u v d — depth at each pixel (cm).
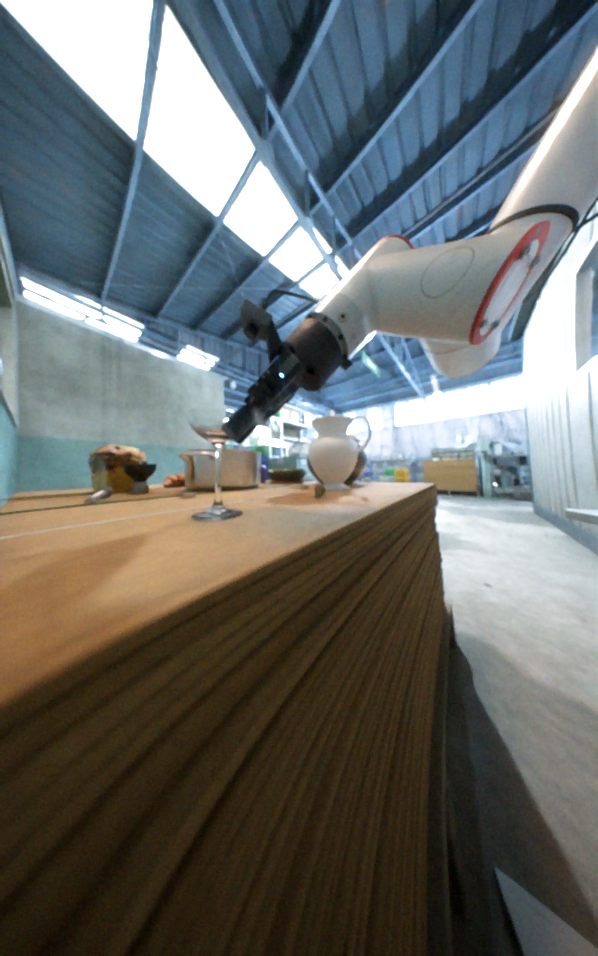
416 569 46.5
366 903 17.4
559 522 205.3
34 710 5.8
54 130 267.6
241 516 24.3
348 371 930.2
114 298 482.9
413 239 434.3
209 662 9.1
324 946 14.3
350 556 20.1
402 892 22.9
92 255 389.8
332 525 19.6
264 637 11.6
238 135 277.8
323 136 288.0
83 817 6.7
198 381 384.4
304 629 14.3
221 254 411.1
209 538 16.3
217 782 8.9
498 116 314.8
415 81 266.4
